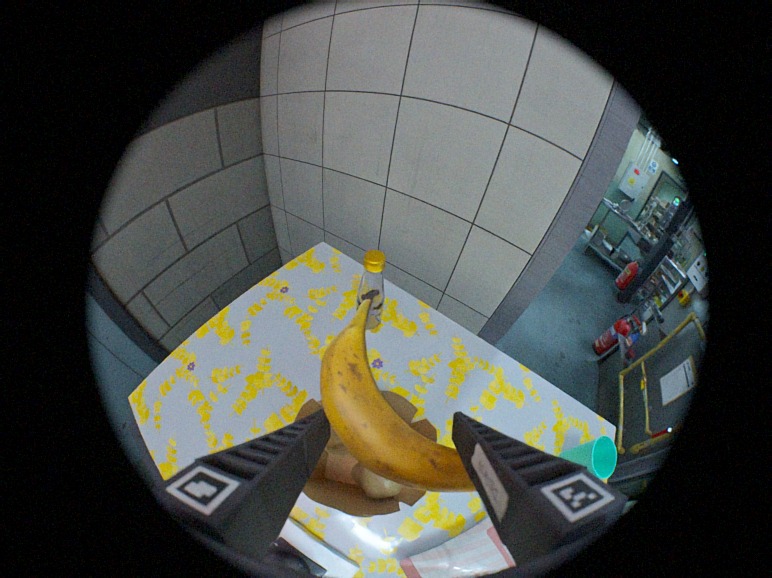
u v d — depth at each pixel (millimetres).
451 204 417
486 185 357
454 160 358
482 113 277
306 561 154
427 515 237
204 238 565
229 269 719
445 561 162
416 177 418
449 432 326
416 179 421
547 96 203
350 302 462
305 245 775
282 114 455
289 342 384
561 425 342
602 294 2160
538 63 172
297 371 354
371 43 253
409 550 198
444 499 255
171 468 186
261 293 441
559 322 1711
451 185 392
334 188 544
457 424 120
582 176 251
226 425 268
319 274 499
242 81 355
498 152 308
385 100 334
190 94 260
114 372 333
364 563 177
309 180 569
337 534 203
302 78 357
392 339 423
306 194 611
